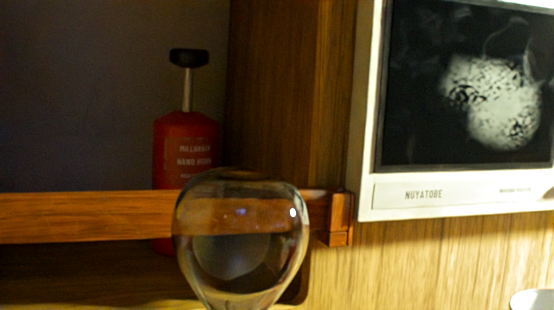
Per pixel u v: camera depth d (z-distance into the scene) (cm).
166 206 46.4
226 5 71.9
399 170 51.3
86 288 54.0
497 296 61.2
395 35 49.1
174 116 62.6
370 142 50.1
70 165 68.7
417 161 51.8
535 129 55.7
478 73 52.5
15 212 42.6
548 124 56.2
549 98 55.8
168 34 70.1
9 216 42.5
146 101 70.5
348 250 54.1
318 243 53.0
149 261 61.8
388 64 49.4
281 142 58.4
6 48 64.3
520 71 54.1
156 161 62.9
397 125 50.5
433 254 57.4
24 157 66.8
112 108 69.3
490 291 60.7
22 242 43.1
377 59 49.1
